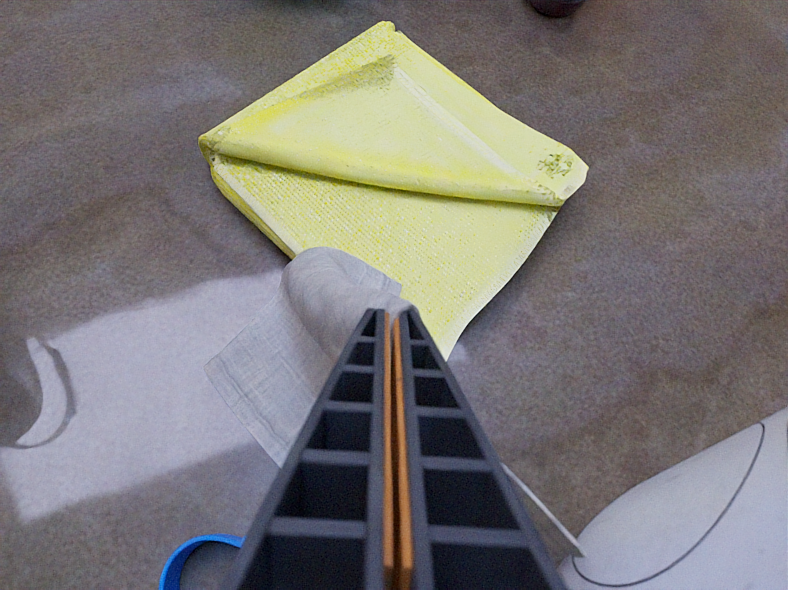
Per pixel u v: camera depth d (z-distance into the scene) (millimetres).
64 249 320
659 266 355
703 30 459
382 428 78
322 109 329
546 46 432
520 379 313
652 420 310
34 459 271
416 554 57
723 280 355
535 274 343
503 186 319
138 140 357
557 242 355
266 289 322
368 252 310
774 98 432
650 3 467
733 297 350
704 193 384
